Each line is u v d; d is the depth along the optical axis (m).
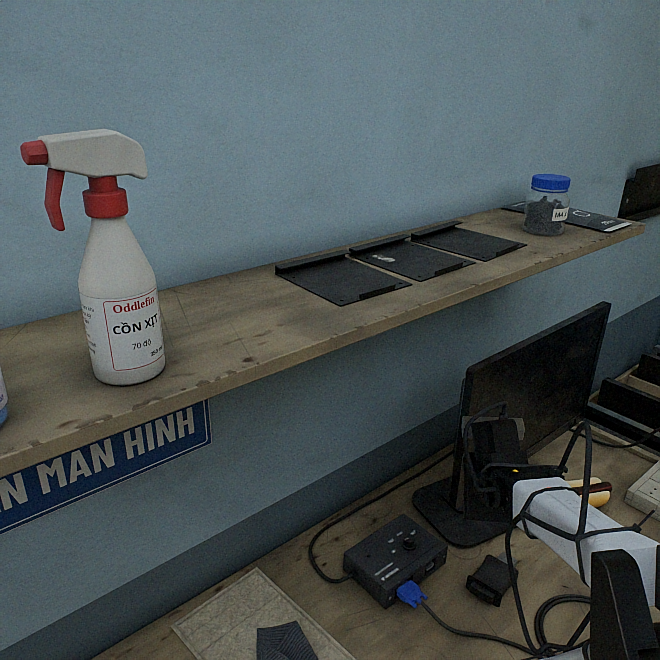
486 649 0.894
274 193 0.809
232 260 0.801
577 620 0.943
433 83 0.937
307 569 1.026
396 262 0.846
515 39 1.032
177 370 0.557
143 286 0.502
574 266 1.478
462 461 0.915
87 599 0.835
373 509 1.163
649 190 1.614
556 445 1.363
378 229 0.968
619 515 1.159
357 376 1.062
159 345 0.537
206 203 0.746
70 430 0.467
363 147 0.886
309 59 0.773
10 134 0.580
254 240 0.814
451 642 0.904
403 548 1.013
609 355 1.845
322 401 1.023
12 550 0.734
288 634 0.887
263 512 1.020
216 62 0.692
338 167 0.868
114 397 0.512
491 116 1.061
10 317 0.638
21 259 0.626
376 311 0.691
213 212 0.757
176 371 0.555
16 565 0.744
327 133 0.833
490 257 0.874
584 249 0.945
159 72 0.653
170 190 0.709
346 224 0.917
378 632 0.917
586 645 0.564
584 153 1.321
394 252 0.888
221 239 0.779
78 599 0.825
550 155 1.232
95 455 0.760
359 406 1.096
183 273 0.759
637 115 1.425
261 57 0.727
